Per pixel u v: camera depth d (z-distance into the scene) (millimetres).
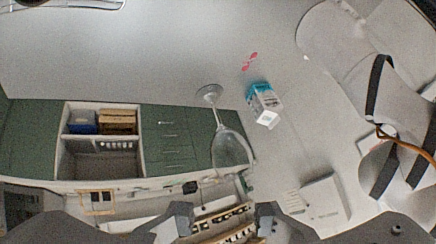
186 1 172
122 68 226
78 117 1181
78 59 168
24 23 59
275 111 372
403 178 115
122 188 1057
